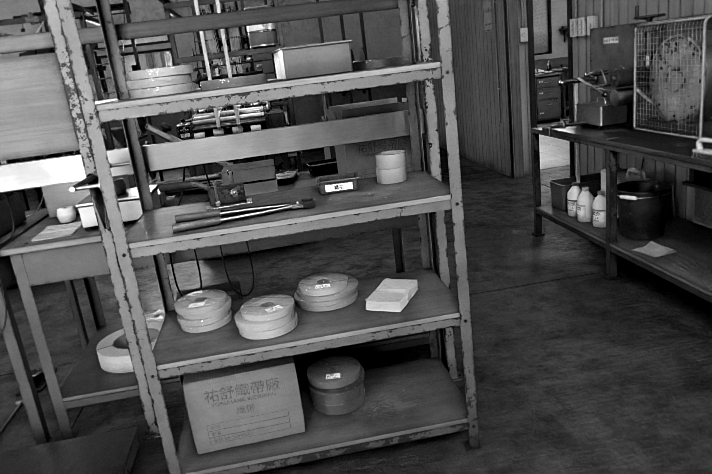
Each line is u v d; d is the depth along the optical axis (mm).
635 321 2774
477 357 2628
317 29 9135
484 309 3092
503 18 5579
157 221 1916
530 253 3810
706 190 2661
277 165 7966
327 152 5327
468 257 3876
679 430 2004
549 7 9590
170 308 2213
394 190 1938
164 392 2661
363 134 2197
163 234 1743
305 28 9105
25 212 2796
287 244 2313
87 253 2209
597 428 2065
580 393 2276
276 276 3966
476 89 6566
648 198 3108
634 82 2960
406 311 1956
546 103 9261
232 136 2130
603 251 3690
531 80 5799
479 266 3696
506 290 3293
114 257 2138
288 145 2167
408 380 2280
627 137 3143
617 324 2767
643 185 3337
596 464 1895
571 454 1953
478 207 5028
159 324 2745
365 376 2347
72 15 1518
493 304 3138
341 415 2109
